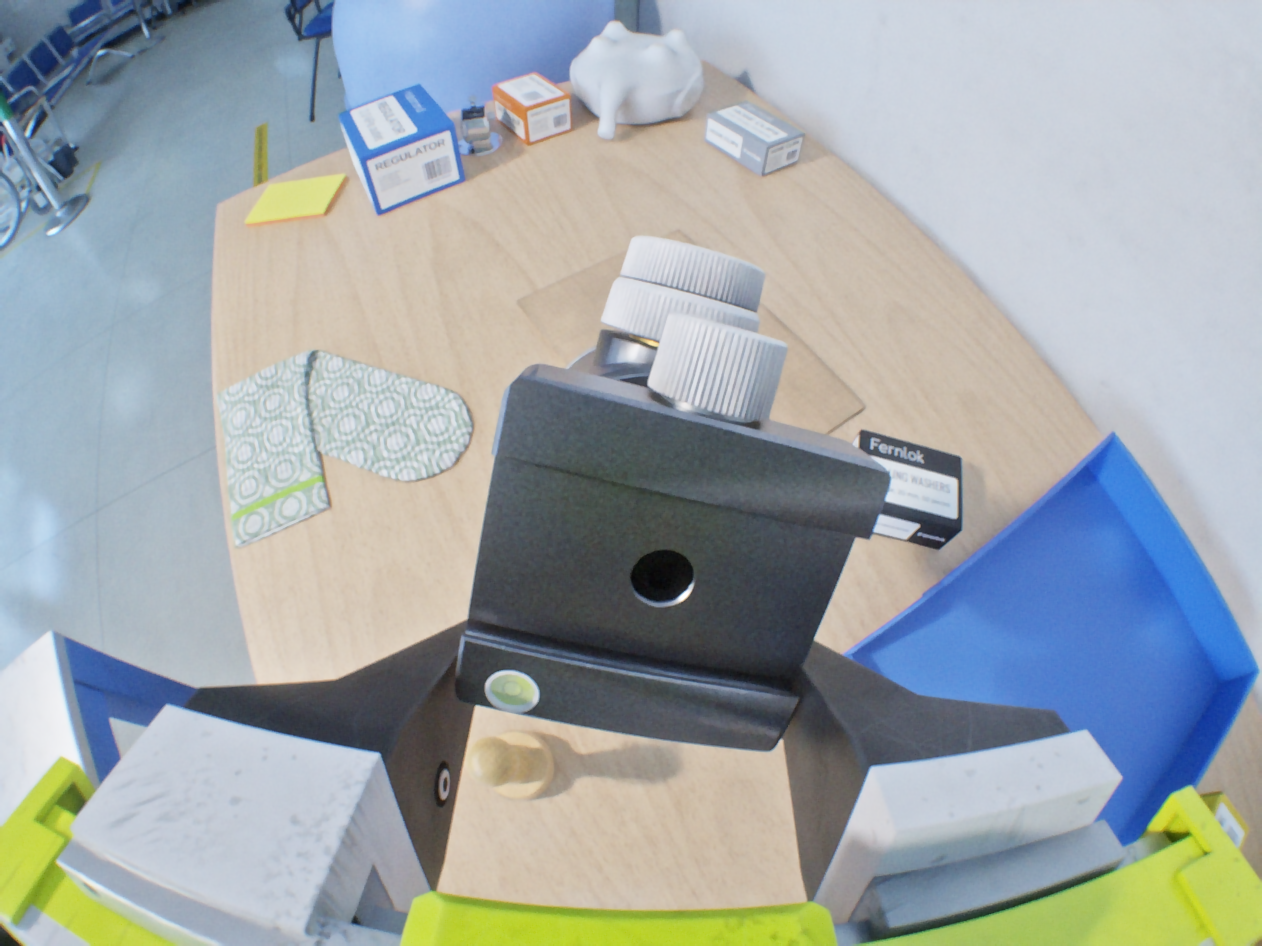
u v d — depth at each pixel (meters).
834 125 0.623
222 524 1.231
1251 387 0.289
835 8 0.515
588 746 0.325
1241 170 0.230
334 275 0.508
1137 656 0.335
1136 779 0.289
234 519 0.381
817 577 0.099
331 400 0.433
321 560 0.374
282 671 0.336
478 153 0.600
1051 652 0.342
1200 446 0.353
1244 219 0.246
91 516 1.219
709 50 0.757
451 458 0.410
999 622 0.354
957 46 0.414
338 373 0.445
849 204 0.571
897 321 0.490
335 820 0.055
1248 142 0.213
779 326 0.475
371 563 0.375
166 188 1.986
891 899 0.056
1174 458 0.384
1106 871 0.053
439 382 0.447
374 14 0.596
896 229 0.556
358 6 0.597
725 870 0.289
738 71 0.727
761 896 0.281
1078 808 0.058
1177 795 0.058
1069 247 0.417
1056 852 0.057
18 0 2.564
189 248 1.744
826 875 0.075
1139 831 0.254
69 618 1.075
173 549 1.192
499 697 0.098
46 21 3.061
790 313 0.488
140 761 0.055
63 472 1.281
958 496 0.368
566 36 0.686
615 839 0.298
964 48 0.408
